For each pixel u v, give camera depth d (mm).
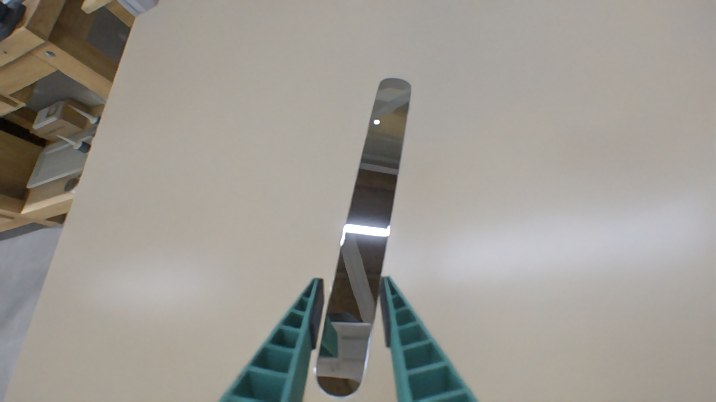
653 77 230
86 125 1934
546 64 264
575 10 273
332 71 354
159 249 348
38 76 952
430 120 284
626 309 187
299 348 94
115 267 362
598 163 222
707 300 176
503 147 251
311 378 238
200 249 326
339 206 285
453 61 299
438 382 88
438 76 299
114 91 524
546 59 266
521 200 231
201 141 392
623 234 201
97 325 338
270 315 269
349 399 223
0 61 841
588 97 241
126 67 541
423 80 304
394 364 101
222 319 285
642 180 209
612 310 189
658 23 243
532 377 191
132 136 453
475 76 284
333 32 378
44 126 1864
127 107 489
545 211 223
